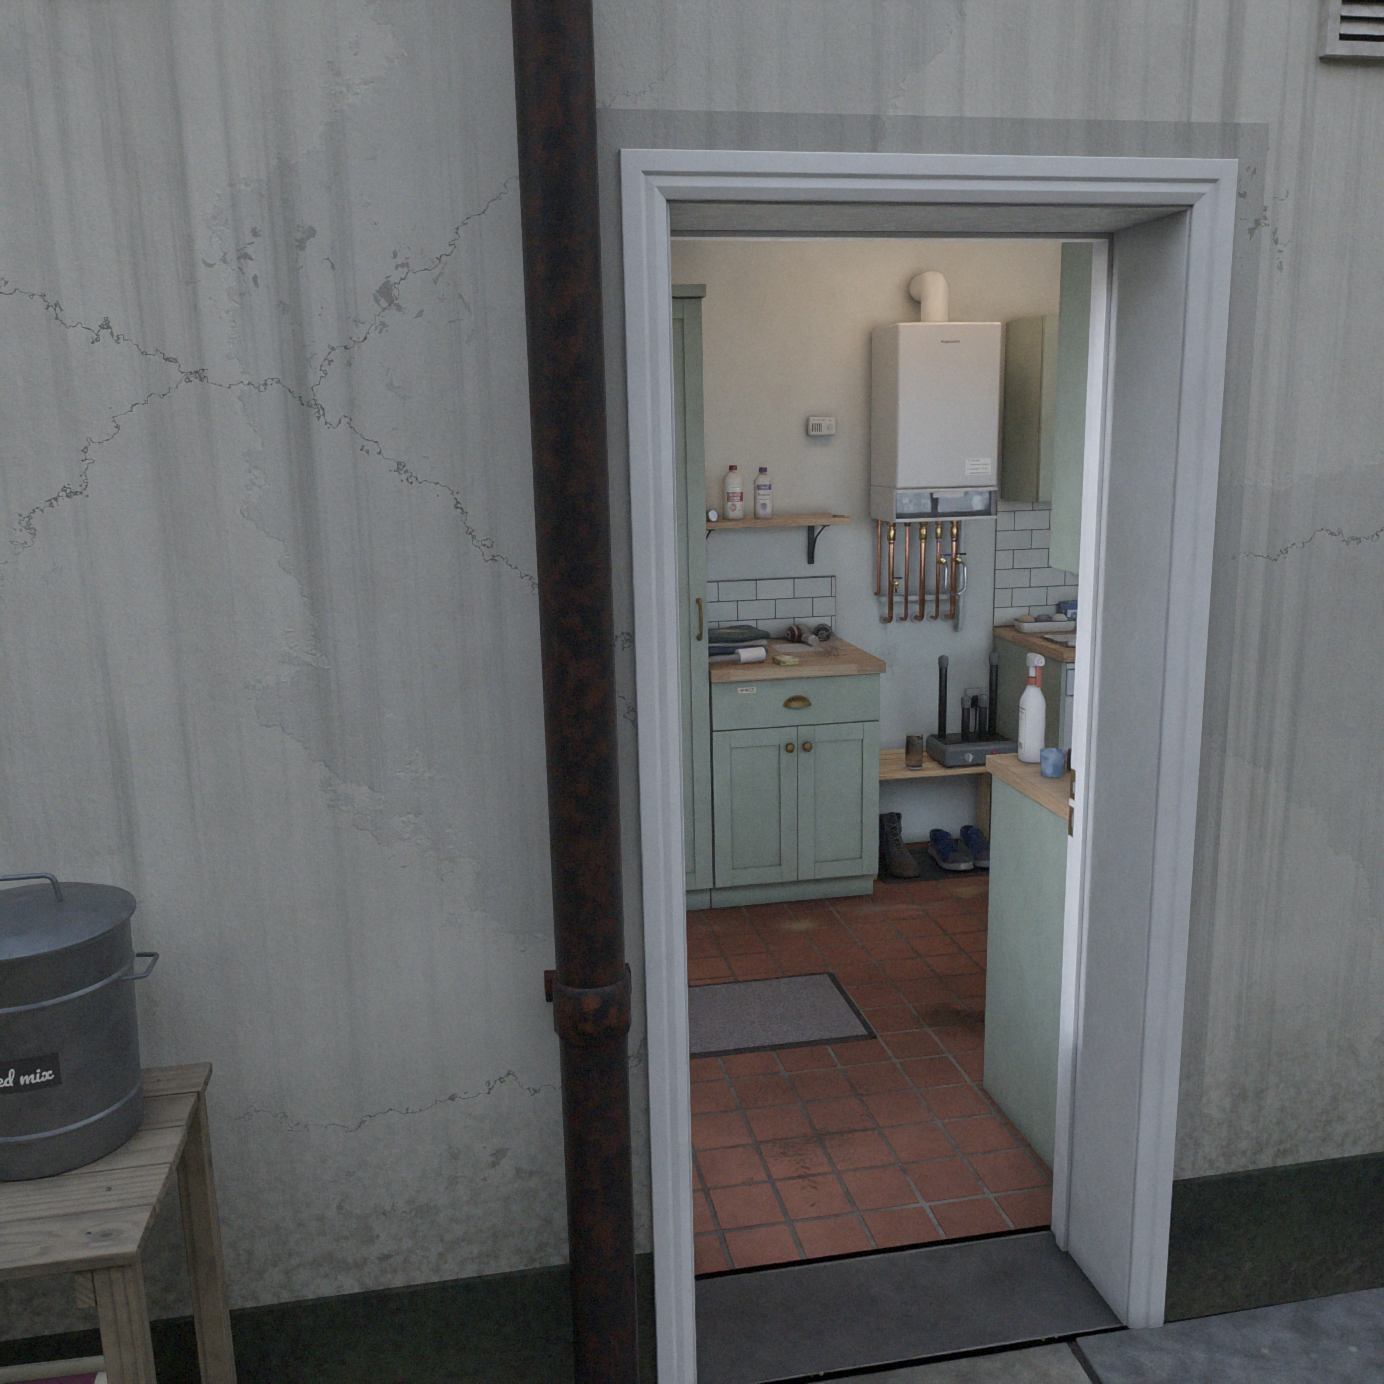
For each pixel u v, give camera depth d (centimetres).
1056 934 279.2
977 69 187.2
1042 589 506.8
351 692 188.6
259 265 174.7
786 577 487.3
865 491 486.2
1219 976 226.9
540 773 196.4
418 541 186.0
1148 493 213.5
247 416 178.3
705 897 451.4
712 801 439.9
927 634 502.6
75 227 169.6
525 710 194.0
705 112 181.1
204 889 190.5
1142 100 192.6
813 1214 275.0
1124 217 203.7
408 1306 210.1
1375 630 218.6
